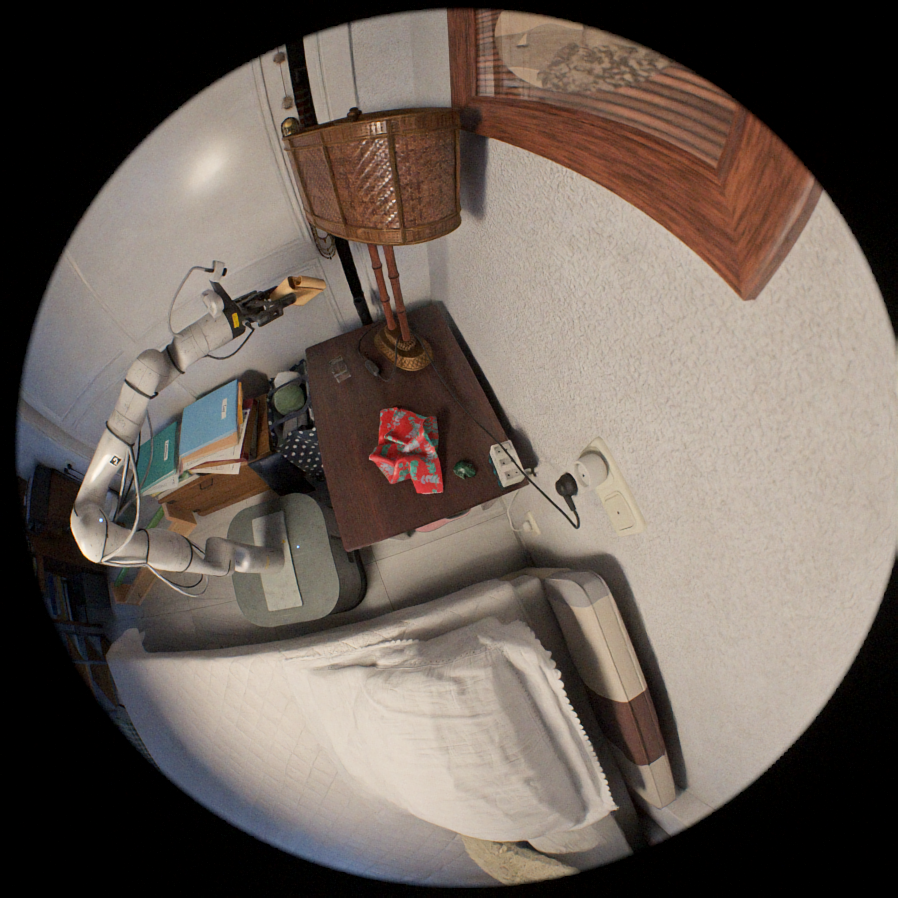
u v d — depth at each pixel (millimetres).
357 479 723
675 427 272
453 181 329
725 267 126
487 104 228
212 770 304
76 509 187
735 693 188
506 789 245
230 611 1034
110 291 391
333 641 605
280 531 914
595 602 418
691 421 247
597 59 70
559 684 351
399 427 760
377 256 592
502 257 482
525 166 287
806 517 127
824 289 67
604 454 416
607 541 500
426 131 226
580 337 381
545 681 362
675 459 286
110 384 660
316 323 1057
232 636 983
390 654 511
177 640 913
